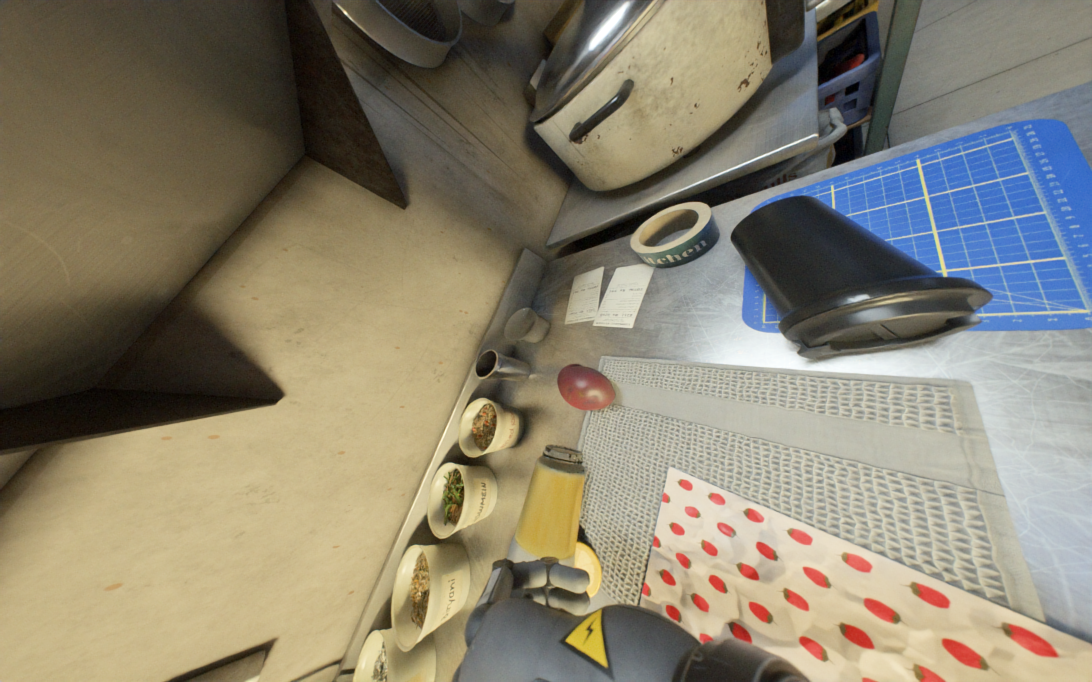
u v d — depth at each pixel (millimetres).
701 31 265
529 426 406
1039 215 165
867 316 146
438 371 446
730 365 247
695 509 216
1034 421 138
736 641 78
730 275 290
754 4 267
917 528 146
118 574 239
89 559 229
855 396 184
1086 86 176
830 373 198
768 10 278
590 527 270
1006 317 157
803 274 180
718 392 244
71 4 98
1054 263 154
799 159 530
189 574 266
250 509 296
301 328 325
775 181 588
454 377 467
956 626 127
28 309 146
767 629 165
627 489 262
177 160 174
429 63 420
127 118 135
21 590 209
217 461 279
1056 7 766
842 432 181
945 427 154
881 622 140
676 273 342
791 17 279
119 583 239
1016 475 135
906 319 139
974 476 141
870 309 146
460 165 475
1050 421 135
